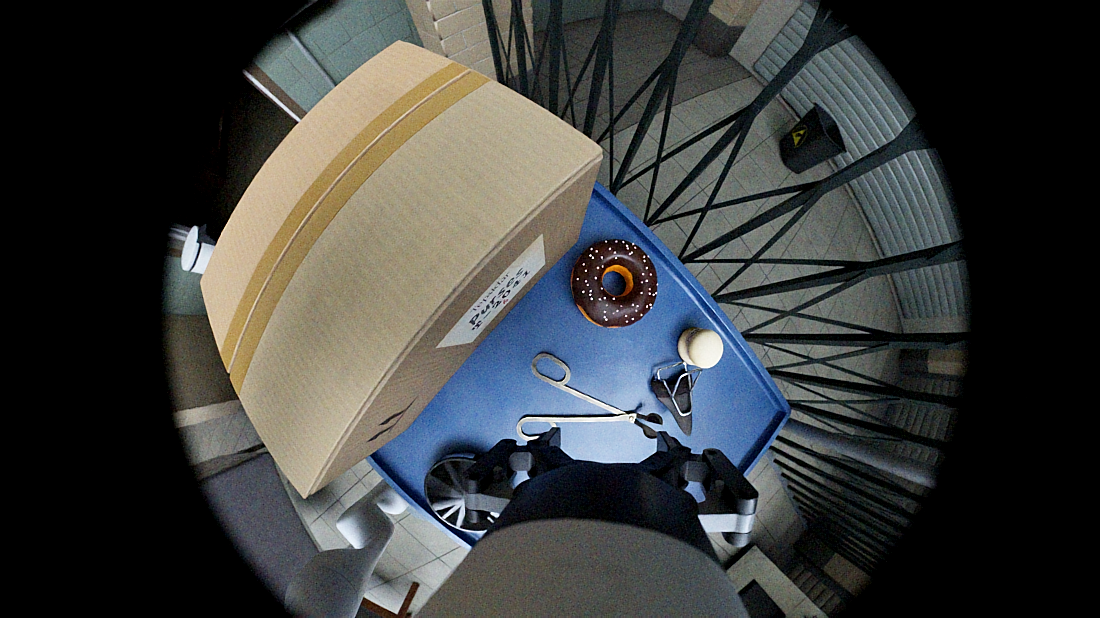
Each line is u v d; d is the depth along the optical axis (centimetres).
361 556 18.2
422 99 11.2
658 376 26.2
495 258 12.3
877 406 107.8
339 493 78.9
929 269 75.0
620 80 103.9
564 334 26.8
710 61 113.2
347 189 10.5
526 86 59.7
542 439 15.0
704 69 111.4
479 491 8.7
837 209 113.1
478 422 25.4
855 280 24.1
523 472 25.4
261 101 84.3
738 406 27.9
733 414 27.7
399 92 11.1
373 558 20.1
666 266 28.0
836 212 112.7
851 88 64.0
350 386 9.9
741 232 41.4
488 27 43.1
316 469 9.3
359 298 10.3
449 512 22.2
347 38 46.1
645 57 107.6
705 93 108.7
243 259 9.4
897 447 82.2
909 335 18.5
